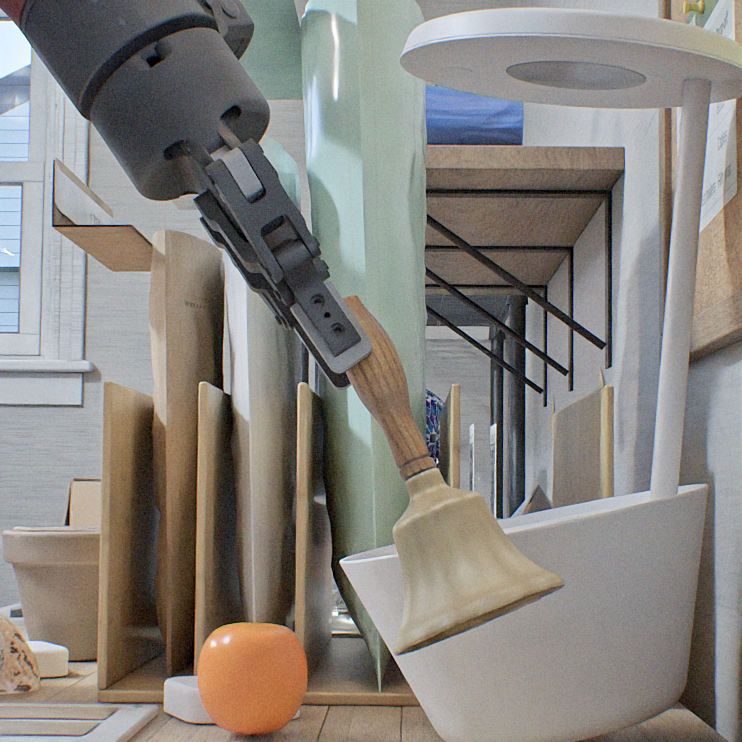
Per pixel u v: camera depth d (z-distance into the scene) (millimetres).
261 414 1083
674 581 818
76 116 3179
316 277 742
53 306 3157
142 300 3166
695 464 1105
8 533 1276
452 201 1644
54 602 1262
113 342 3161
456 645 807
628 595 798
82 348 3148
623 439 1476
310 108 1151
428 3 3198
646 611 806
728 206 945
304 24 1171
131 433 1119
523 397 2493
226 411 1150
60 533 1252
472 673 808
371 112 1080
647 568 802
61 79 785
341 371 744
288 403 1153
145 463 1180
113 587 1055
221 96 758
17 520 3140
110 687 1045
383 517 1055
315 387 3088
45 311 3235
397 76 1104
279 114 3187
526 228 1809
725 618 997
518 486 2480
